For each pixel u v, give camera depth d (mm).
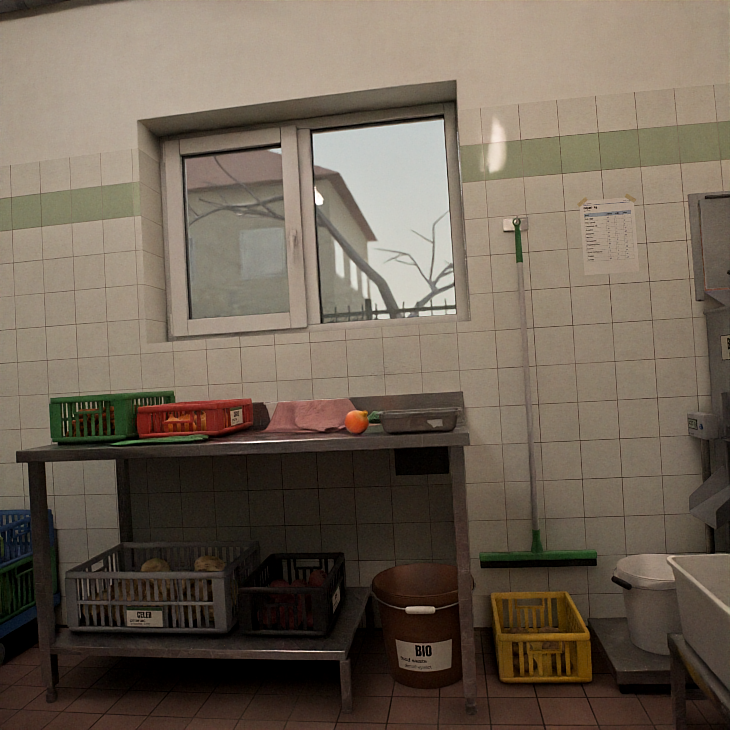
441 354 2479
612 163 2395
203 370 2618
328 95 2562
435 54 2500
